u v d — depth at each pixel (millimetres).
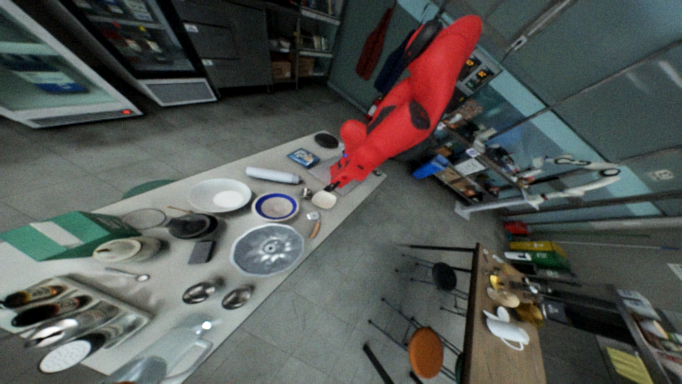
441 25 322
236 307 408
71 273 363
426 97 333
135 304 381
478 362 697
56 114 926
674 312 1523
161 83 1191
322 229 679
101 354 332
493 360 735
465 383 643
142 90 1219
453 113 2001
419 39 340
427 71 297
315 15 1631
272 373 891
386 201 1977
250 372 859
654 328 1343
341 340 1101
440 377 1265
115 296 374
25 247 307
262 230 523
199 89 1388
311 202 718
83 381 657
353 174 303
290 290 1112
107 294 371
